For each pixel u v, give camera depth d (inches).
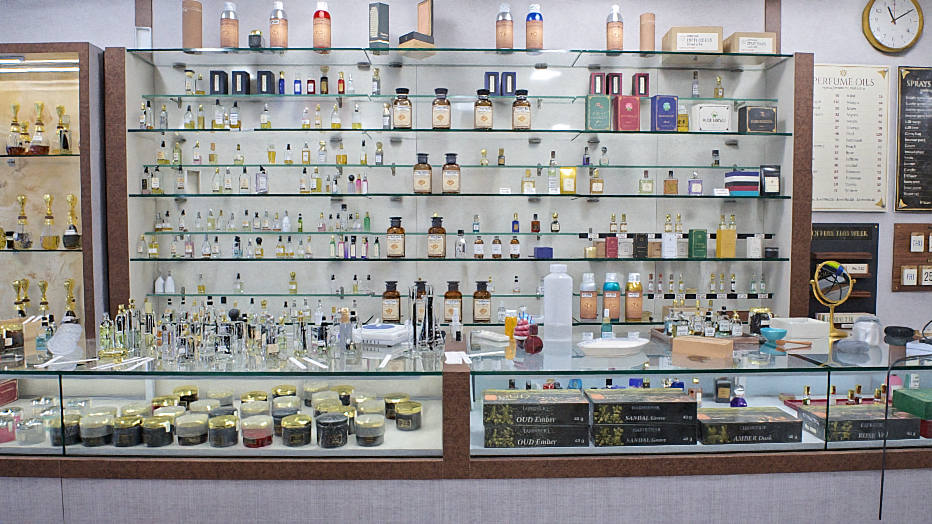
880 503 59.73
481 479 59.28
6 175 112.59
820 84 115.51
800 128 105.96
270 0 112.70
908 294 118.98
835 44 115.95
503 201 115.65
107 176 103.19
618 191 116.14
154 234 113.28
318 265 115.36
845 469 60.05
